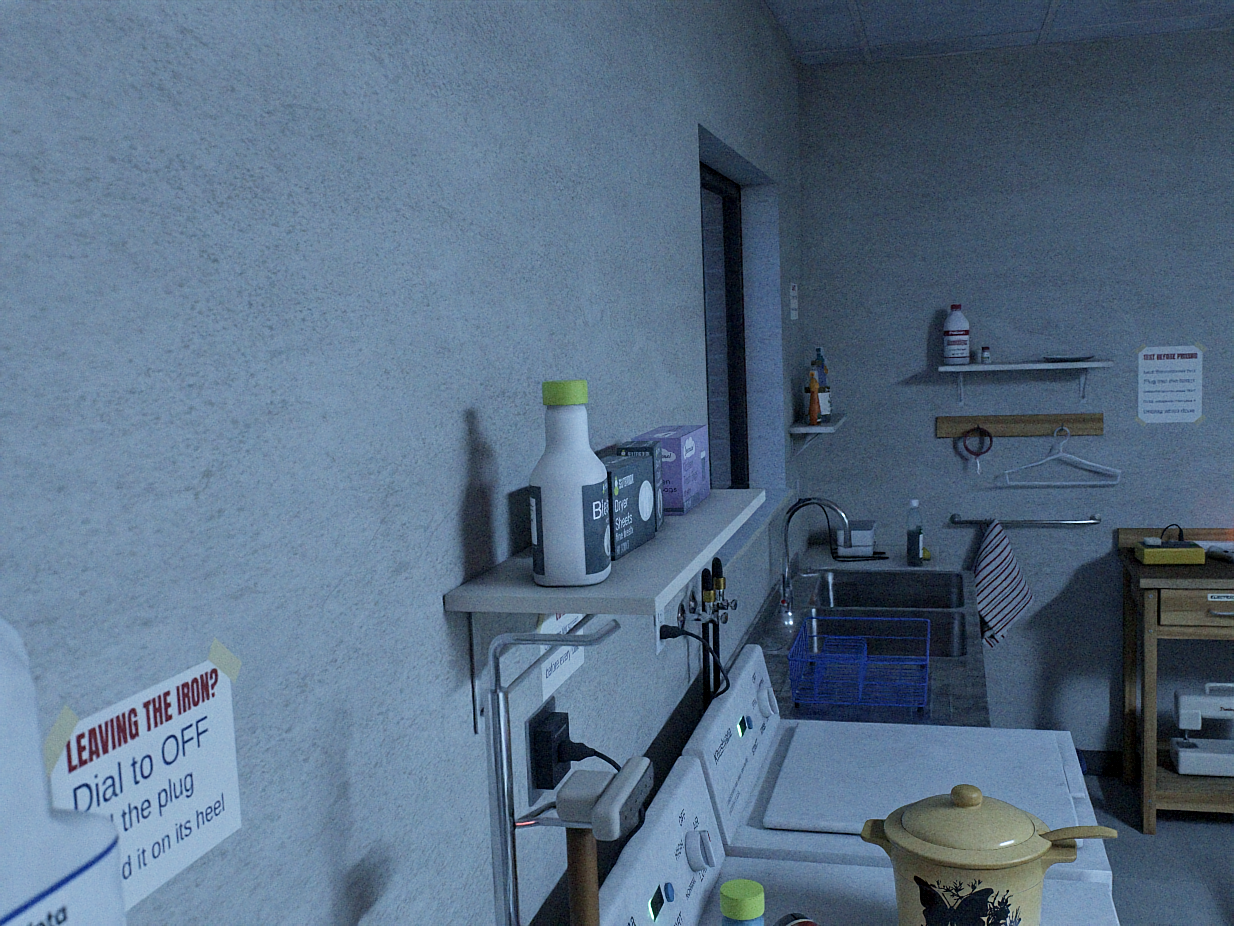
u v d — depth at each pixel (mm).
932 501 4848
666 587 1356
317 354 1101
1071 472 4706
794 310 4579
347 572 1151
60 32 785
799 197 4794
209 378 939
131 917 842
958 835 1651
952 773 2356
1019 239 4656
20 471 746
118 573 833
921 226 4738
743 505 1923
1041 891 1677
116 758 827
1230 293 4497
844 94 4753
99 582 814
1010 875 1623
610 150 2078
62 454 782
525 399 1643
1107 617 4735
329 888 1110
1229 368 4527
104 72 825
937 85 4665
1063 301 4642
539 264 1707
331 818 1115
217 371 949
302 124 1080
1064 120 4569
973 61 4623
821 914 1870
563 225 1817
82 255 802
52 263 775
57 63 782
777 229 4185
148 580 864
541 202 1718
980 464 4786
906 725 2707
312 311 1093
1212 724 4685
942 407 4797
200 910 920
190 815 907
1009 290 4686
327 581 1113
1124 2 3748
